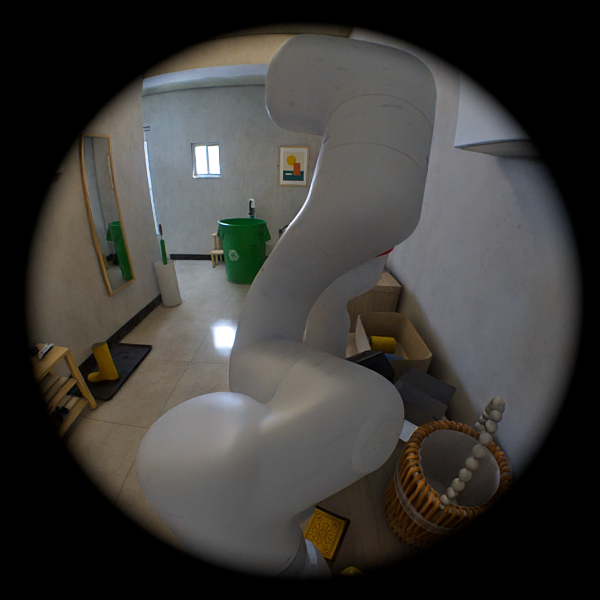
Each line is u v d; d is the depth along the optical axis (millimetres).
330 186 150
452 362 517
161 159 3426
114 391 1468
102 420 1286
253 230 2953
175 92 3010
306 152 3421
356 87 154
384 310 831
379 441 126
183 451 99
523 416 315
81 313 1570
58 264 1346
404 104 144
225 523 91
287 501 105
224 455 98
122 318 2034
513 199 350
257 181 3604
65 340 1421
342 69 154
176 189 3632
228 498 90
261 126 3266
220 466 94
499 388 374
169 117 3165
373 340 681
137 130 1981
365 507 346
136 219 2156
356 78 154
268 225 3898
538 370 299
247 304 204
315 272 210
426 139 155
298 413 120
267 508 100
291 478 106
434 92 163
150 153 3466
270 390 155
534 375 306
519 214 340
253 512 97
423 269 667
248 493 96
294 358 166
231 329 2256
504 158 359
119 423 1288
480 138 305
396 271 862
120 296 2000
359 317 687
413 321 719
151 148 3394
